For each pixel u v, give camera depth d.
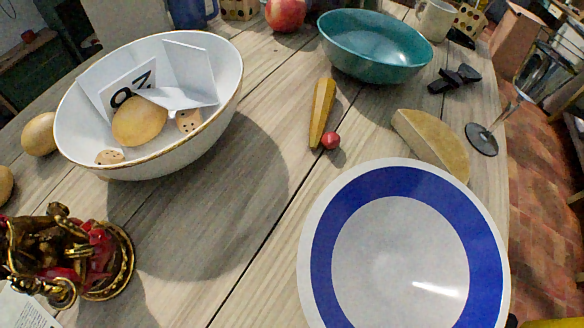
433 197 0.209
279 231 0.238
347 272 0.189
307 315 0.138
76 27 1.477
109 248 0.175
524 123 1.562
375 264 0.213
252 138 0.301
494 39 1.947
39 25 1.200
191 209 0.244
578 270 0.874
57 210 0.151
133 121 0.234
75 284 0.128
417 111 0.310
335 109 0.339
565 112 1.441
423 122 0.298
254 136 0.303
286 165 0.282
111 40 0.383
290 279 0.213
